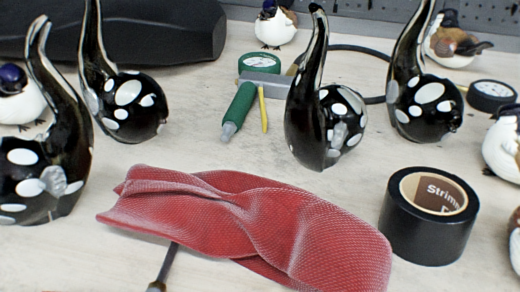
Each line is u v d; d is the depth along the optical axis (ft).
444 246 1.239
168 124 1.852
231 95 2.067
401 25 2.625
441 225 1.197
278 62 2.183
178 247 1.317
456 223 1.197
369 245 1.080
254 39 2.618
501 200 1.530
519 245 1.201
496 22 2.484
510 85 2.236
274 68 2.149
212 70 2.271
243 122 1.882
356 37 2.691
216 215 1.235
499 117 1.551
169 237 1.235
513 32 2.489
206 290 1.199
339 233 1.089
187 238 1.252
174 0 2.150
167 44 2.047
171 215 1.308
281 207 1.209
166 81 2.160
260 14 2.550
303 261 1.078
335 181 1.585
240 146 1.741
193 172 1.602
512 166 1.513
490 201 1.524
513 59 2.498
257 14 2.796
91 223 1.385
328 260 1.049
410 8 2.552
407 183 1.366
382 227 1.347
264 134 1.813
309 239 1.103
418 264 1.286
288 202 1.213
